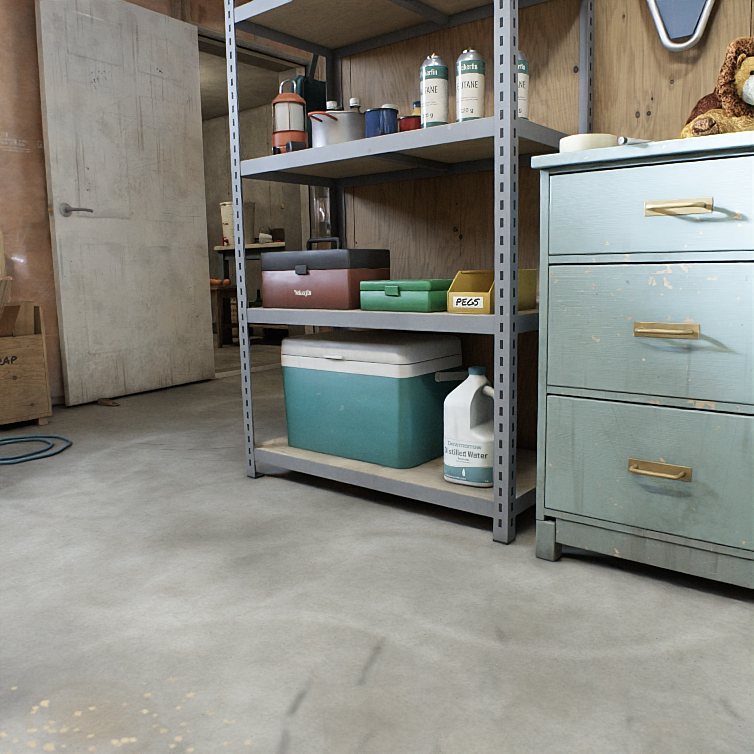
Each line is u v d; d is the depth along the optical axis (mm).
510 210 1455
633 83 1691
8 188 3141
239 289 2045
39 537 1664
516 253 1491
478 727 941
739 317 1173
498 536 1582
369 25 2055
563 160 1320
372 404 1871
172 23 3649
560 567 1445
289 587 1383
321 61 4689
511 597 1319
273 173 2121
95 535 1675
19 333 2842
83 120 3247
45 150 3132
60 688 1043
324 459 1960
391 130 1716
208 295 4015
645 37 1657
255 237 6641
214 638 1190
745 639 1138
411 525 1707
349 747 906
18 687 1045
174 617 1266
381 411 1854
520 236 1945
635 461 1323
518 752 888
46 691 1035
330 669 1091
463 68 1572
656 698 990
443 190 2086
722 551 1244
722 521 1235
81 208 3210
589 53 1721
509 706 985
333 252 1850
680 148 1182
